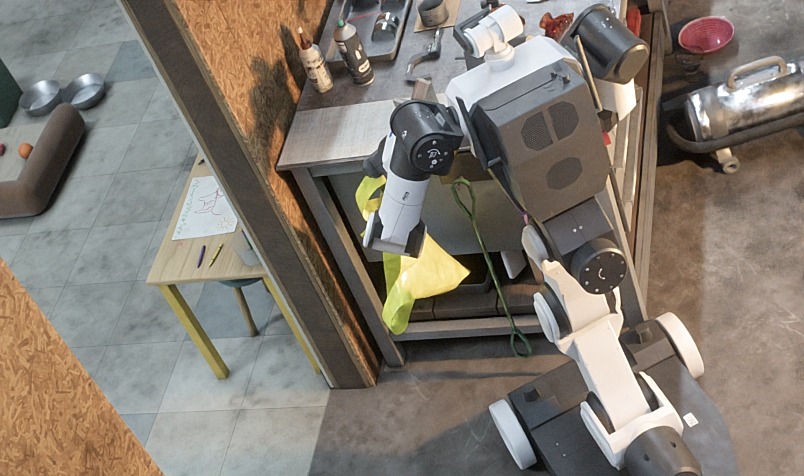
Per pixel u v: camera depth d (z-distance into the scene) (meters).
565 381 3.613
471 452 3.787
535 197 2.683
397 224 2.780
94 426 2.623
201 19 3.191
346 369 4.028
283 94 3.605
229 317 4.504
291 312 3.871
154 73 5.745
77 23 6.271
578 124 2.596
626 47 2.657
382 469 3.844
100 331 4.663
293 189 3.616
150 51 3.208
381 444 3.910
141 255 4.890
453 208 3.607
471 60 3.275
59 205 5.277
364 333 4.022
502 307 3.875
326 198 3.624
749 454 3.497
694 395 3.475
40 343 2.477
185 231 4.090
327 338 3.930
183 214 4.151
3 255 5.160
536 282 3.896
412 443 3.876
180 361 4.428
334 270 3.841
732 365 3.714
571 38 2.737
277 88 3.571
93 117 5.652
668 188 4.278
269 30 3.553
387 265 3.389
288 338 4.344
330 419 4.041
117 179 5.277
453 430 3.863
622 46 2.661
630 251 3.865
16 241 5.198
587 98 2.574
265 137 3.472
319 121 3.588
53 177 5.311
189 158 5.223
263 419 4.128
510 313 3.732
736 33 4.712
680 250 4.075
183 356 4.441
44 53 6.169
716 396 3.658
